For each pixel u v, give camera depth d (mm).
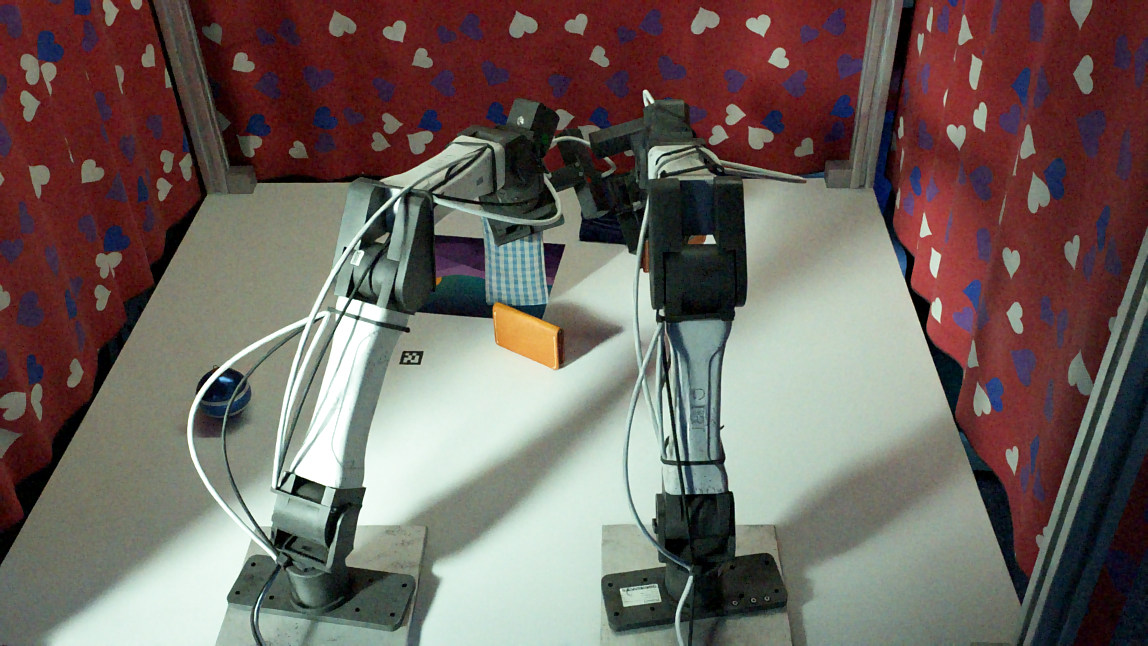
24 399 1401
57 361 1488
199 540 1354
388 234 1871
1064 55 1150
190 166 1927
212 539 1355
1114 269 1046
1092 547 1029
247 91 1913
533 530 1352
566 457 1448
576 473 1425
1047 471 1205
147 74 1783
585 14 1844
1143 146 991
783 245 1819
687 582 1193
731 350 1612
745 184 1971
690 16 1823
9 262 1385
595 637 1229
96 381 2853
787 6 1801
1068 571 1048
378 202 1203
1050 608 1080
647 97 1448
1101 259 1077
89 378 1566
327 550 1217
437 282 1760
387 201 1213
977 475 2525
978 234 1464
